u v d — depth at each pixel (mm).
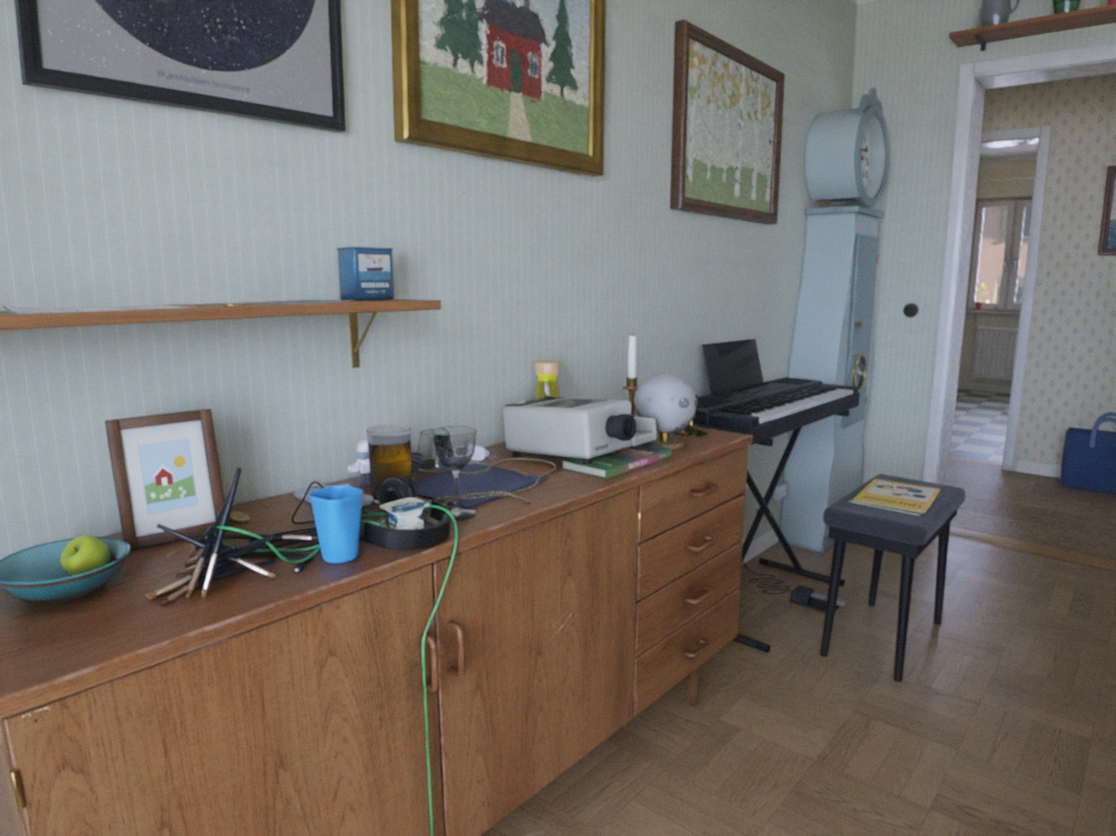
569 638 1366
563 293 1901
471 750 1195
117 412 1119
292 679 916
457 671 1122
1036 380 4275
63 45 981
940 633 2370
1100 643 2280
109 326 1094
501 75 1608
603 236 1998
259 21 1187
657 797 1618
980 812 1549
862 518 2066
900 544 2019
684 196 2227
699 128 2264
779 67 2674
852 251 2911
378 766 1045
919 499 2175
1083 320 4068
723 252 2523
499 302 1727
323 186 1338
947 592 2686
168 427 1083
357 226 1406
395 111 1427
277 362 1316
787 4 2662
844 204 3345
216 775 851
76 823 733
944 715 1914
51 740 707
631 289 2131
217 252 1206
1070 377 4154
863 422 3303
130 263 1105
